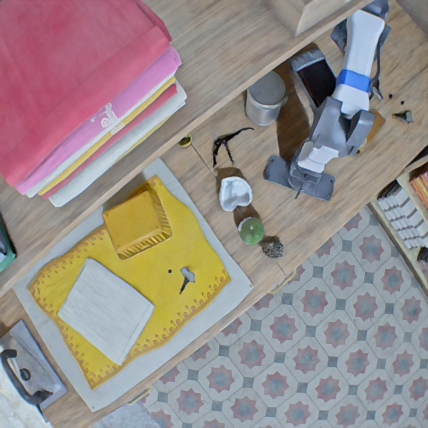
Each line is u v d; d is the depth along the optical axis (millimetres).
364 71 606
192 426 1776
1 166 335
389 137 1082
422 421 1736
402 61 1115
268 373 1805
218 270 1031
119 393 996
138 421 1783
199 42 509
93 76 342
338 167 1073
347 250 1873
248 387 1798
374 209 1844
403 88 1102
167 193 1060
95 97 341
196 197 1070
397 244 1826
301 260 1043
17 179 339
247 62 504
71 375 1005
